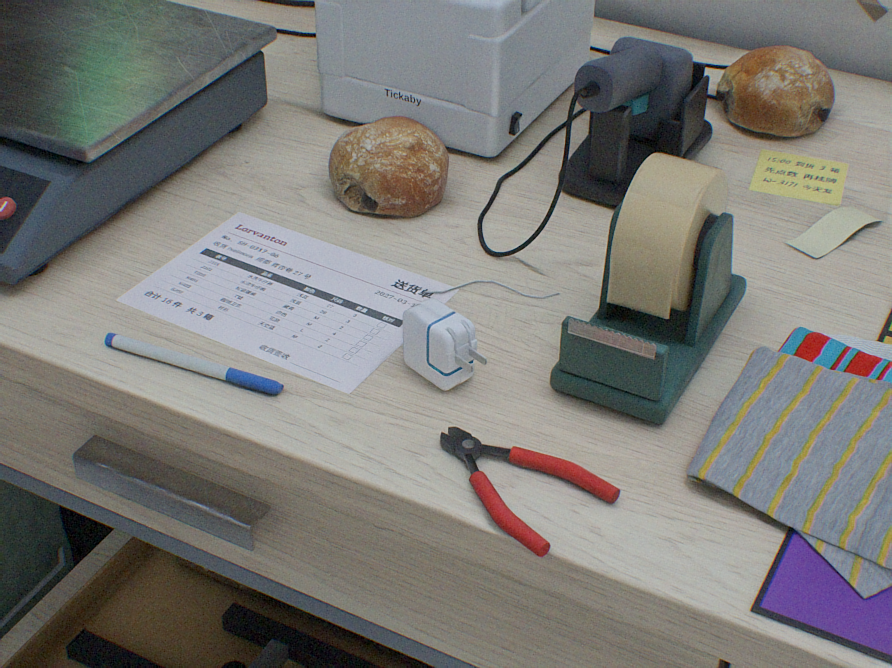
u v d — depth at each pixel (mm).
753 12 1372
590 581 809
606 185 1127
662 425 907
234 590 1691
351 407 920
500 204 1132
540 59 1202
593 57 1360
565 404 924
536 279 1044
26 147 1065
